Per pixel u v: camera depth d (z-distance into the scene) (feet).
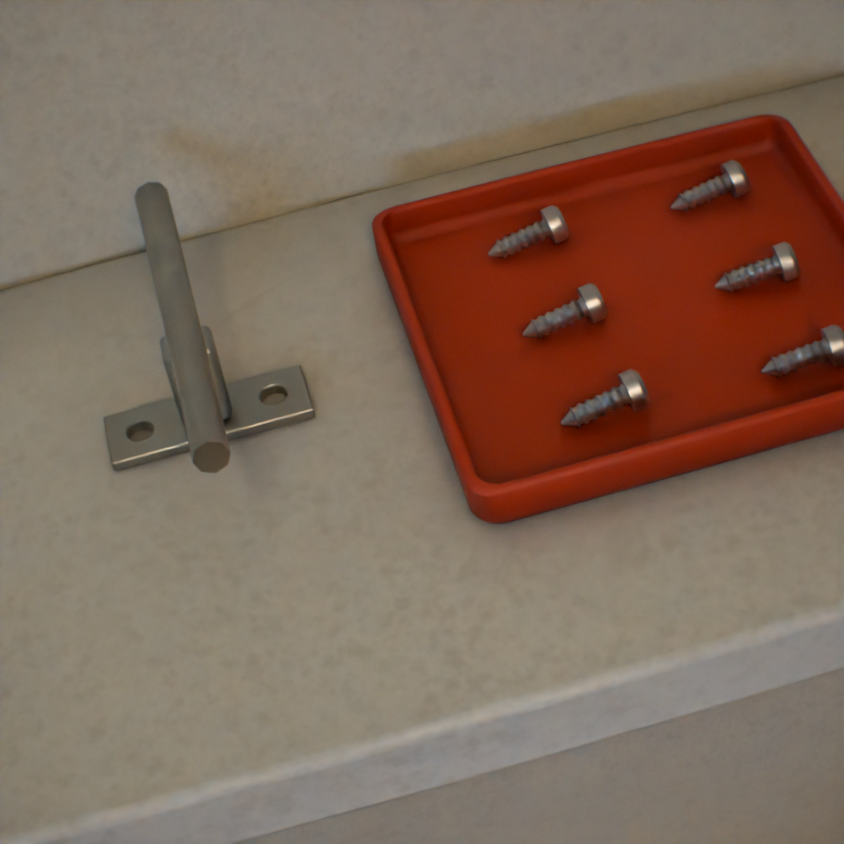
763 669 1.229
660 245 1.459
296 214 1.556
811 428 1.298
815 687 2.296
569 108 1.567
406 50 1.484
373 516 1.314
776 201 1.479
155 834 1.189
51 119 1.445
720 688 1.232
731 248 1.447
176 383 1.295
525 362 1.387
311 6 1.433
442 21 1.473
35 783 1.191
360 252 1.512
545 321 1.390
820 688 2.301
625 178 1.513
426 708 1.196
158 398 1.424
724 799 2.432
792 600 1.218
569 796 2.328
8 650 1.270
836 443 1.308
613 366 1.373
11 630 1.282
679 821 2.442
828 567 1.233
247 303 1.486
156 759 1.193
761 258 1.435
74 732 1.216
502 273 1.458
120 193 1.512
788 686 2.278
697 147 1.511
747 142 1.520
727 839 2.511
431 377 1.347
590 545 1.272
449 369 1.392
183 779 1.180
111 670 1.248
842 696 2.328
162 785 1.179
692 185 1.505
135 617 1.277
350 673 1.222
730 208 1.479
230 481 1.354
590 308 1.382
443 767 1.215
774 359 1.334
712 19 1.536
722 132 1.506
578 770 2.290
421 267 1.475
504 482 1.308
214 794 1.175
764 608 1.217
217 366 1.343
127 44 1.415
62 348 1.477
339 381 1.412
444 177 1.565
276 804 1.198
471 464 1.285
